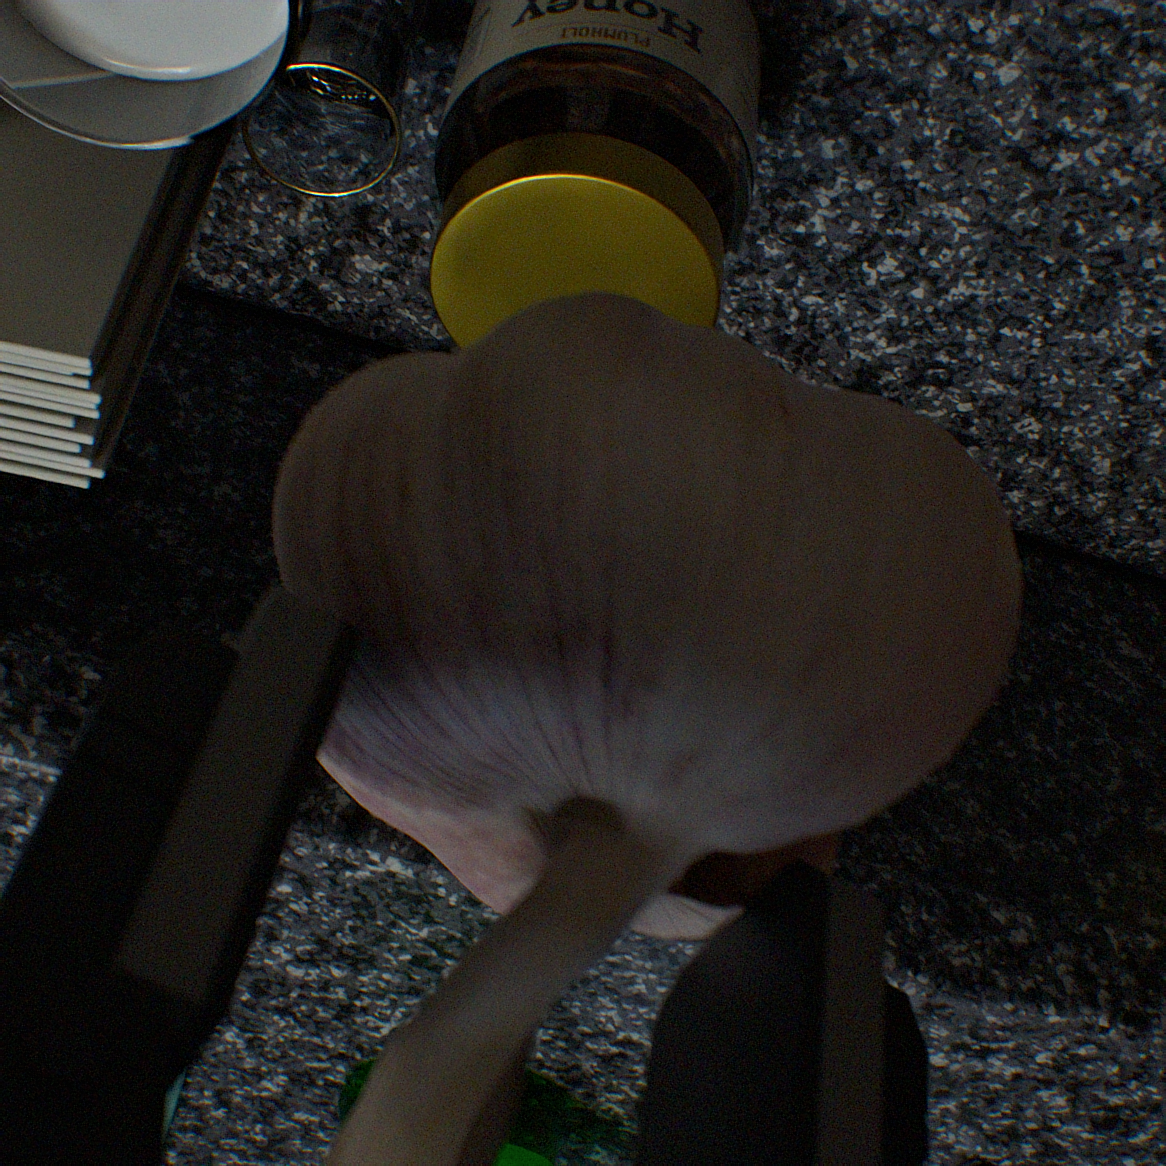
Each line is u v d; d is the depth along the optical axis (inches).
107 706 4.61
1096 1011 18.34
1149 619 24.31
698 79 16.37
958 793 21.39
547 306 5.32
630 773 5.20
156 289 17.15
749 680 4.95
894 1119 5.04
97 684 17.14
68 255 15.29
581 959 5.07
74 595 19.30
